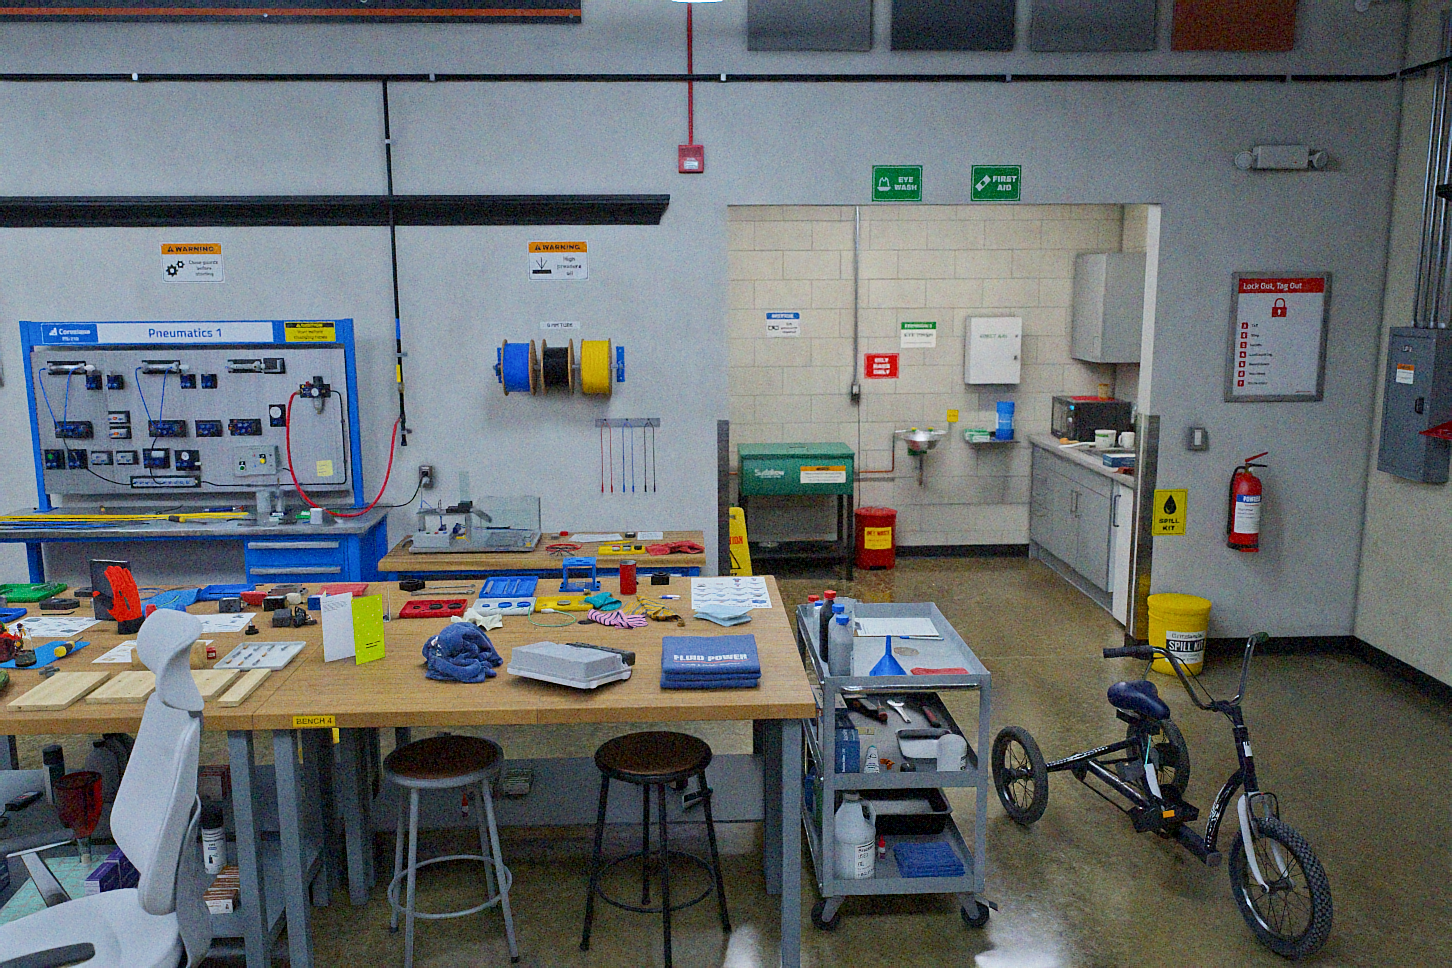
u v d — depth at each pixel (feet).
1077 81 19.092
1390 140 19.466
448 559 17.974
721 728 17.662
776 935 12.066
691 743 11.840
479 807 12.172
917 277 27.180
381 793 13.860
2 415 19.306
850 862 11.976
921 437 27.543
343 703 10.439
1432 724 17.647
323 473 19.126
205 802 13.648
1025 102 19.115
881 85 18.975
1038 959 11.611
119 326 18.632
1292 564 20.679
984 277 27.244
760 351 27.327
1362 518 20.585
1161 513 20.406
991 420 27.837
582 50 18.691
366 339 19.337
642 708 10.329
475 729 17.683
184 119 18.623
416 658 11.678
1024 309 27.412
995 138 19.195
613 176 19.049
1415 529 19.144
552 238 19.179
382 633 11.679
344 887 13.078
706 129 18.981
